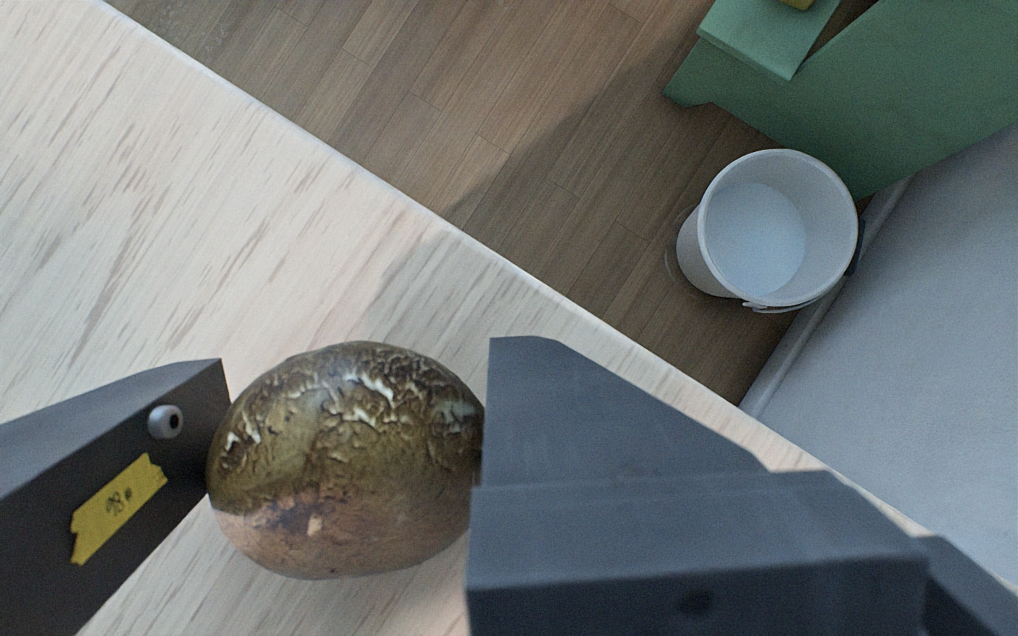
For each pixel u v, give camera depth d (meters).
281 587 0.140
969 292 0.560
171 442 0.101
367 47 0.910
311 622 0.139
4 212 0.145
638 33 0.894
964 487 0.434
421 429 0.100
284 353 0.141
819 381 0.719
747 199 0.791
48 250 0.144
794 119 0.749
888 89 0.605
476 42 0.903
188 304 0.143
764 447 0.136
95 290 0.144
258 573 0.140
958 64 0.527
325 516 0.096
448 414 0.106
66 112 0.145
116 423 0.088
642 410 0.079
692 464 0.064
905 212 0.774
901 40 0.540
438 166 0.901
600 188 0.890
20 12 0.146
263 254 0.142
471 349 0.140
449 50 0.905
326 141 0.908
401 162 0.903
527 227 0.893
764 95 0.740
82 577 0.078
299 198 0.142
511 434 0.074
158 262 0.143
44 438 0.084
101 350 0.143
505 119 0.899
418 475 0.100
